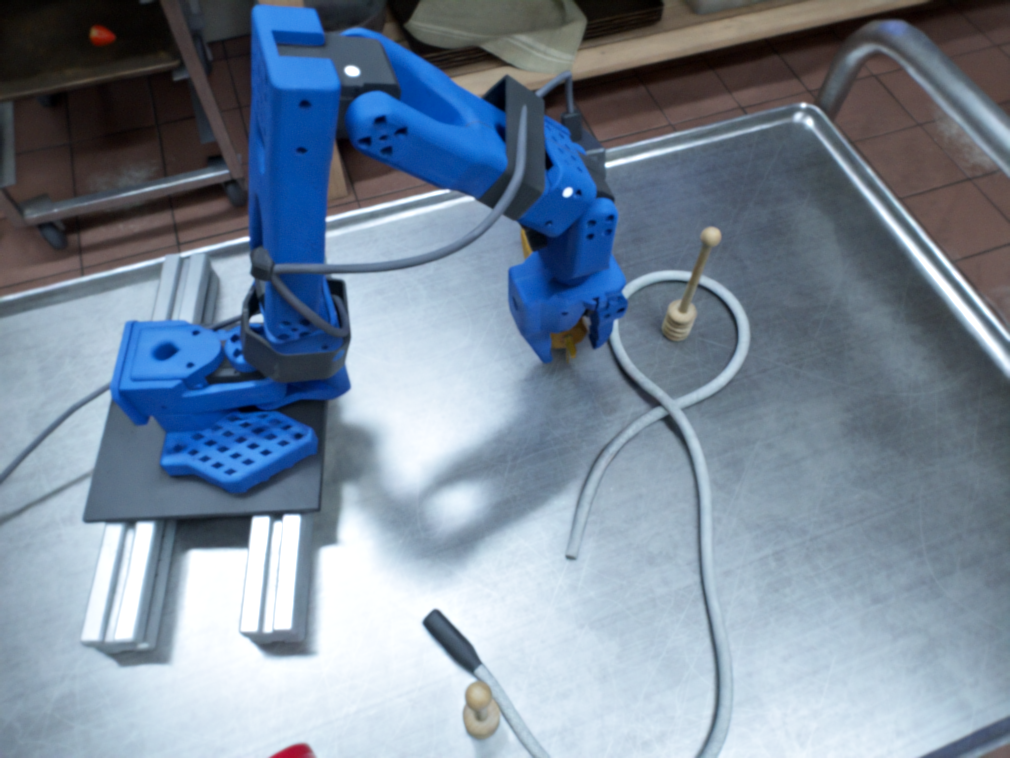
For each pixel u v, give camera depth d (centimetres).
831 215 61.5
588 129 188.3
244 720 41.1
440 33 168.8
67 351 53.0
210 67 192.0
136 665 42.4
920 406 52.4
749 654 43.5
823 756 40.9
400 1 174.8
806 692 42.5
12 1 146.1
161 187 154.0
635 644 43.7
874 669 43.3
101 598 41.2
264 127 28.4
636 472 49.3
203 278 53.0
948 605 45.3
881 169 183.3
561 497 48.2
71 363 52.5
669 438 50.6
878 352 54.6
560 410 51.5
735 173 63.7
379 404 51.4
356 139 27.9
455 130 30.3
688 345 54.5
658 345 54.5
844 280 58.0
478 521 47.3
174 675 42.2
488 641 43.5
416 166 29.9
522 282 44.3
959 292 57.1
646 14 173.3
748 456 50.1
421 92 32.3
